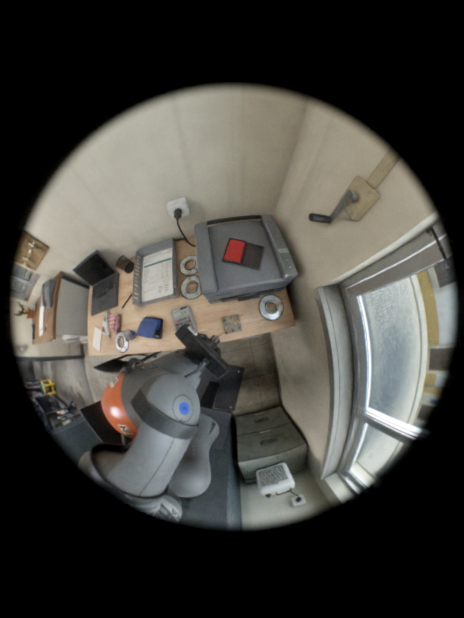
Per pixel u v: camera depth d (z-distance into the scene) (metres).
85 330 0.617
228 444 0.658
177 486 0.119
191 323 0.580
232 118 0.117
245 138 0.200
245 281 0.464
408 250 0.106
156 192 0.348
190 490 0.119
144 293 0.620
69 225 0.212
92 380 1.113
